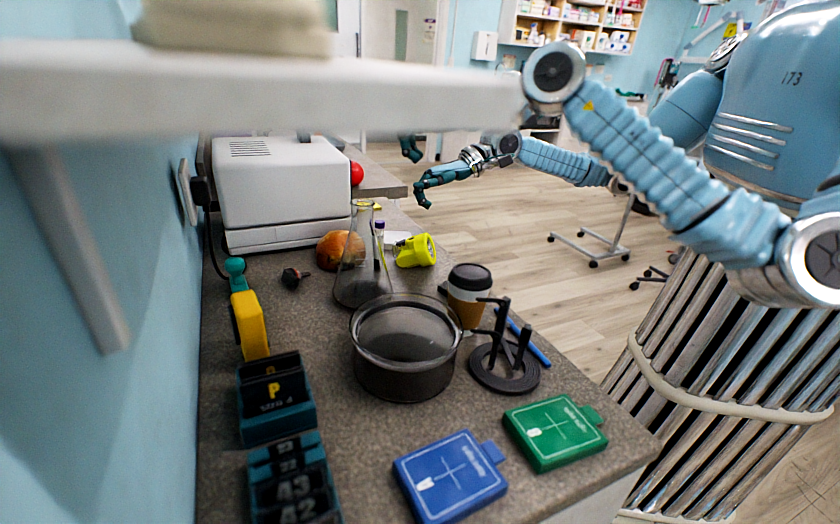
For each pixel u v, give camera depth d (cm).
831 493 135.3
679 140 78.5
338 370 50.7
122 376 23.5
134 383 25.3
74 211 17.5
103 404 20.2
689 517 94.0
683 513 94.8
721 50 74.0
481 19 458.8
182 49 12.2
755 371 72.9
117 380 22.6
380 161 506.1
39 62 8.1
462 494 35.5
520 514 36.0
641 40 574.5
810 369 68.5
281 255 77.4
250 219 71.9
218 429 41.9
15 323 14.1
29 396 14.2
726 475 85.1
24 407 13.8
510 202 392.5
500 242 304.5
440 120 12.5
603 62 564.6
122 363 23.9
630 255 298.5
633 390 86.7
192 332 50.1
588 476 39.8
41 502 13.8
